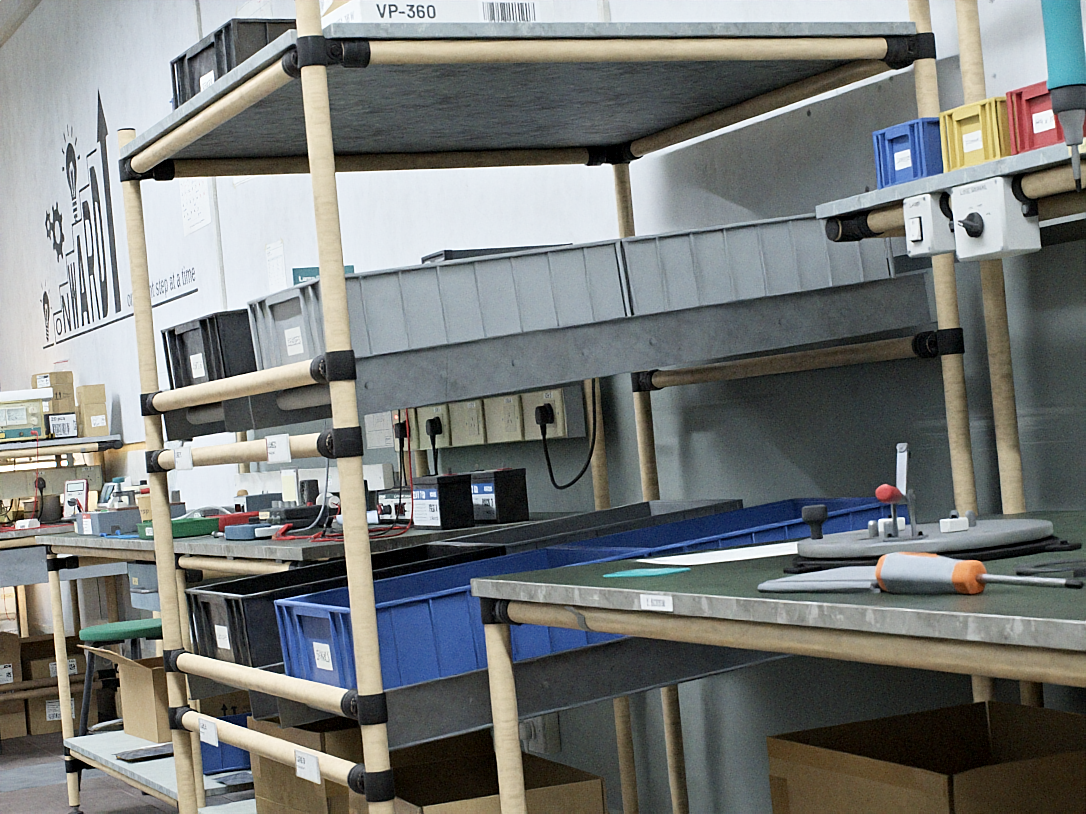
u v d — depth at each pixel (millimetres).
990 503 2751
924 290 2752
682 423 3506
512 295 2524
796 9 3083
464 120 3057
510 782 2293
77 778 5508
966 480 2687
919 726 2409
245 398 2823
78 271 7597
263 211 5521
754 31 2579
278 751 2649
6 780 6251
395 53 2383
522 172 4010
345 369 2337
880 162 2467
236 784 4402
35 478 7140
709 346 2612
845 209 2467
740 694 3401
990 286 2600
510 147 3392
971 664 1489
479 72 2664
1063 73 1831
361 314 2442
